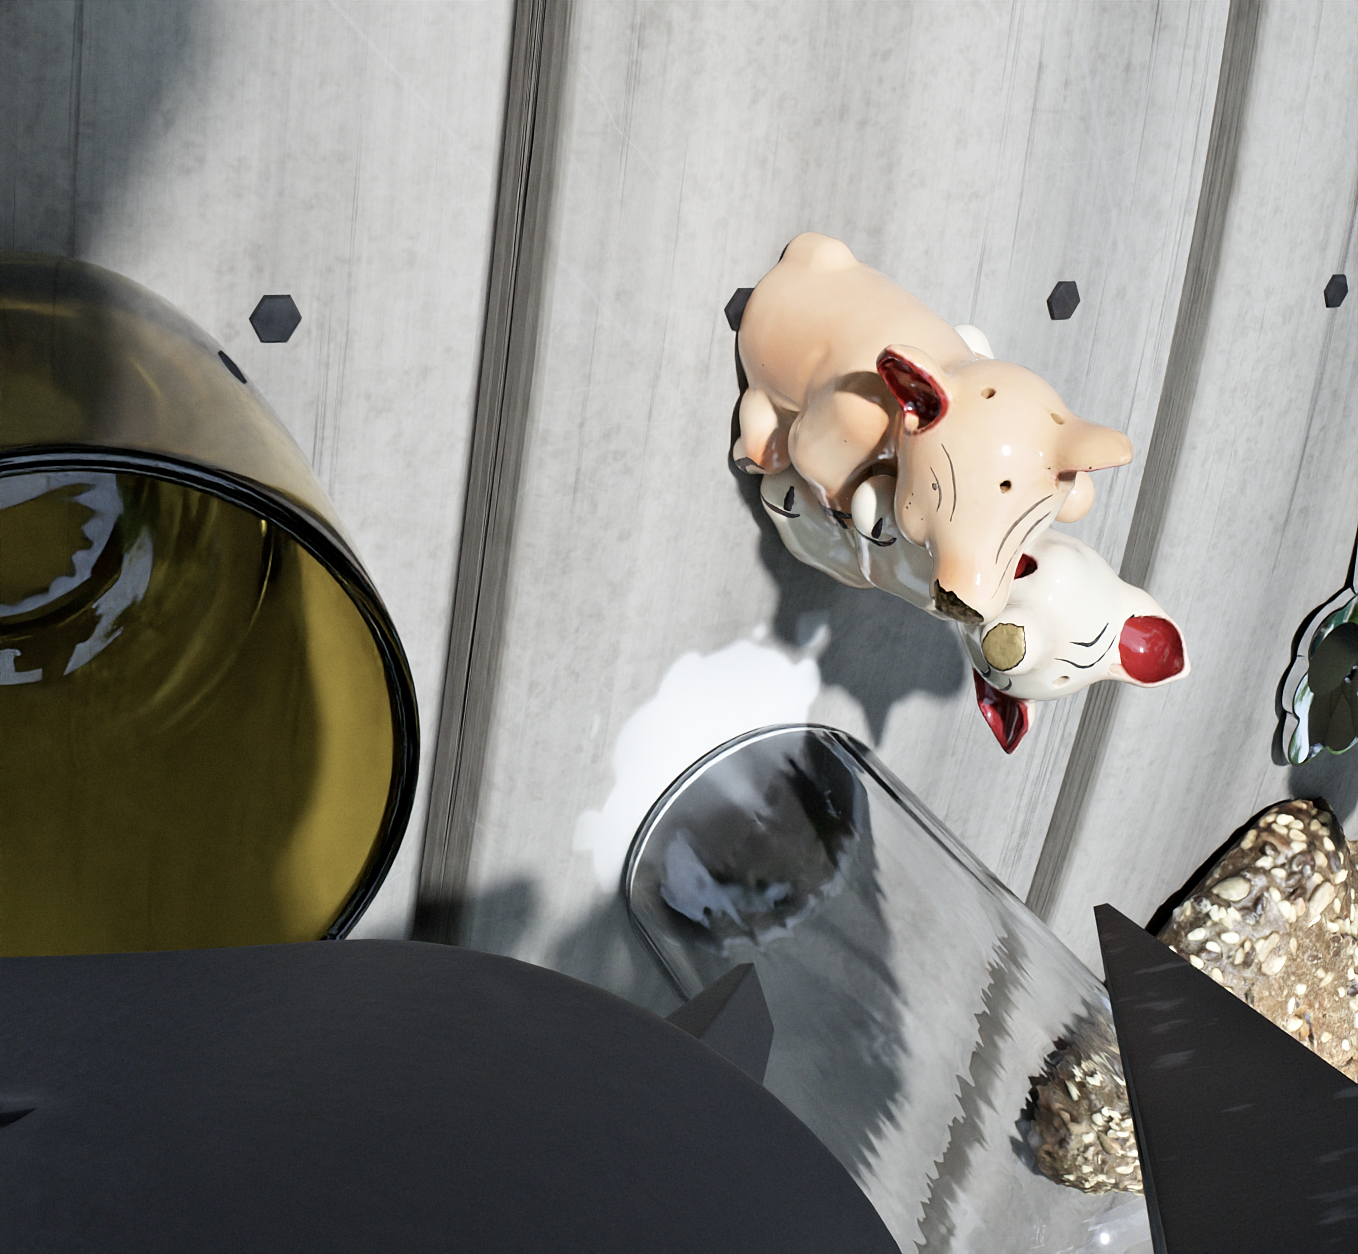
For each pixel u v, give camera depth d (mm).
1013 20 266
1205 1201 90
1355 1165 86
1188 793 331
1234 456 306
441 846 301
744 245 264
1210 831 337
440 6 242
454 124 247
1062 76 271
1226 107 293
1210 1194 91
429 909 307
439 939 301
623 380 265
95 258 240
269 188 243
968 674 302
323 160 244
